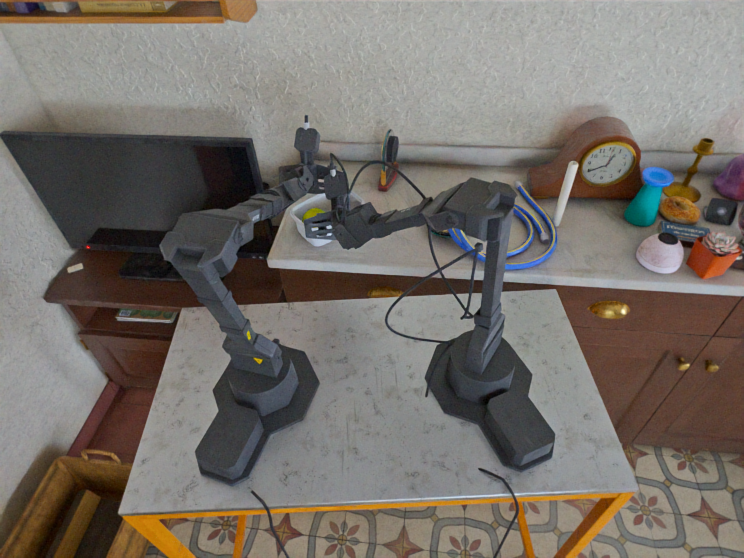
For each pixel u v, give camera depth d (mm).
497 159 1473
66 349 1733
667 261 1120
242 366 933
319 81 1390
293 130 1512
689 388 1435
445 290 1266
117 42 1382
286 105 1455
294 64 1363
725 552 1529
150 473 888
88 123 1588
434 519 1632
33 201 1550
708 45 1201
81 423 1833
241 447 860
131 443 1868
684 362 1320
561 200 1222
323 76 1378
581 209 1325
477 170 1477
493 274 767
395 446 905
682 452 1757
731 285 1110
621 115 1352
